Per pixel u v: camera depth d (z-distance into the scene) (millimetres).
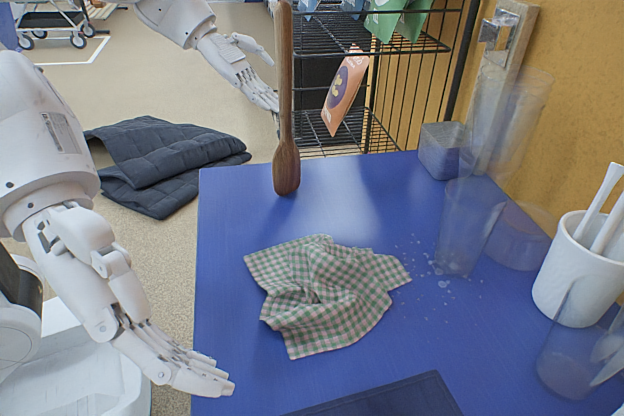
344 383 428
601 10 509
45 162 267
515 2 610
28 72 278
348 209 673
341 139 2681
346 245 602
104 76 3662
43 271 250
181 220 2041
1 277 759
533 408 411
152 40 4629
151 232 1963
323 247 544
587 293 451
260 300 516
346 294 497
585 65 540
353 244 604
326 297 499
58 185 277
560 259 461
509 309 512
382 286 514
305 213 662
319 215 659
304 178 746
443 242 612
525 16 594
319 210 670
